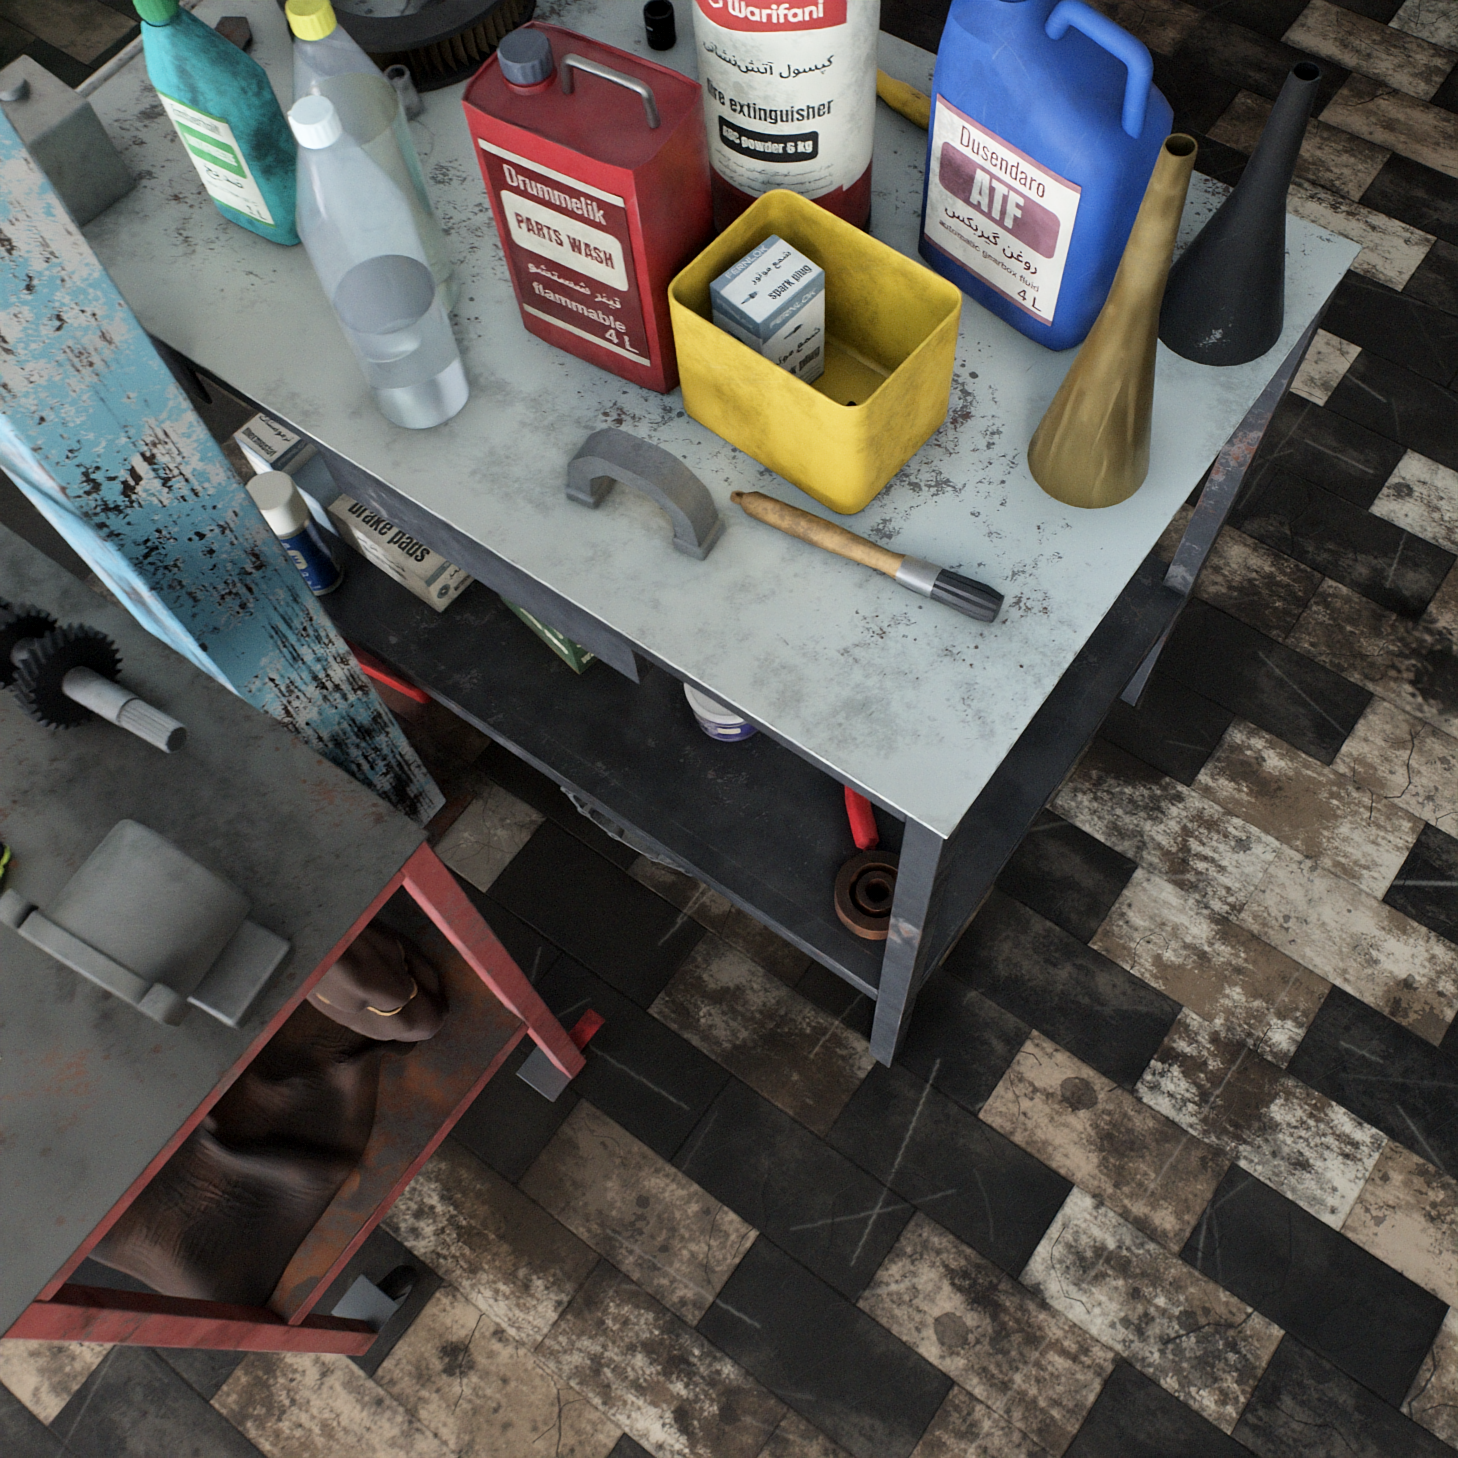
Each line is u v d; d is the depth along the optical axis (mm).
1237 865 2008
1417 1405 1714
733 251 1175
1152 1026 1921
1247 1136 1855
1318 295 1274
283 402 1292
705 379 1181
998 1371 1756
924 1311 1790
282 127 1275
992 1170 1856
